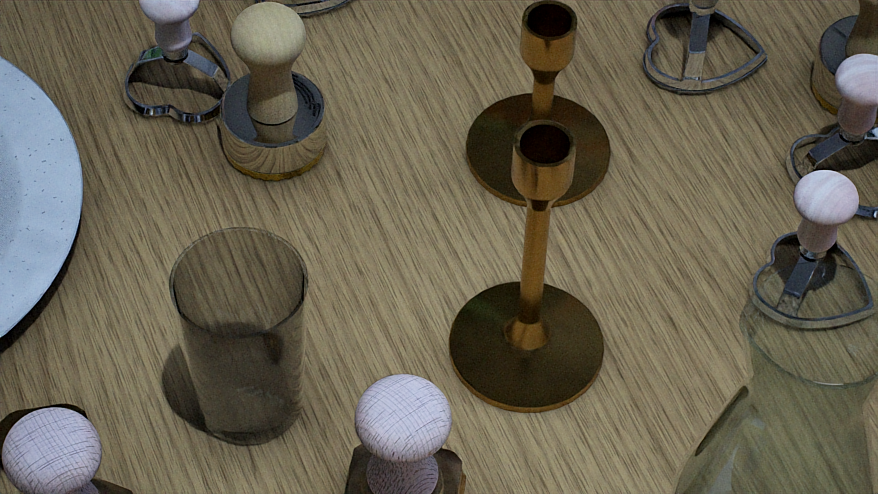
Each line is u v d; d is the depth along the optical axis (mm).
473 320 1163
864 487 1113
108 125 1252
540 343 1144
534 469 1115
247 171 1227
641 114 1266
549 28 1182
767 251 1201
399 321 1171
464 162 1241
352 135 1251
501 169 1228
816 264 1164
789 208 1225
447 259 1197
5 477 1105
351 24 1305
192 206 1217
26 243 1177
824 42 1261
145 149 1241
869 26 1230
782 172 1241
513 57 1292
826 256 1205
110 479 1106
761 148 1252
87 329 1163
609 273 1194
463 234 1209
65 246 1172
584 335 1159
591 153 1237
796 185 1135
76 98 1264
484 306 1169
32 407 1132
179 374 1147
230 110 1219
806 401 1145
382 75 1281
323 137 1231
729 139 1256
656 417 1136
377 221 1213
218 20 1305
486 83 1278
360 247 1201
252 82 1198
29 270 1164
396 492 1046
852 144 1216
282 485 1106
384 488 1048
